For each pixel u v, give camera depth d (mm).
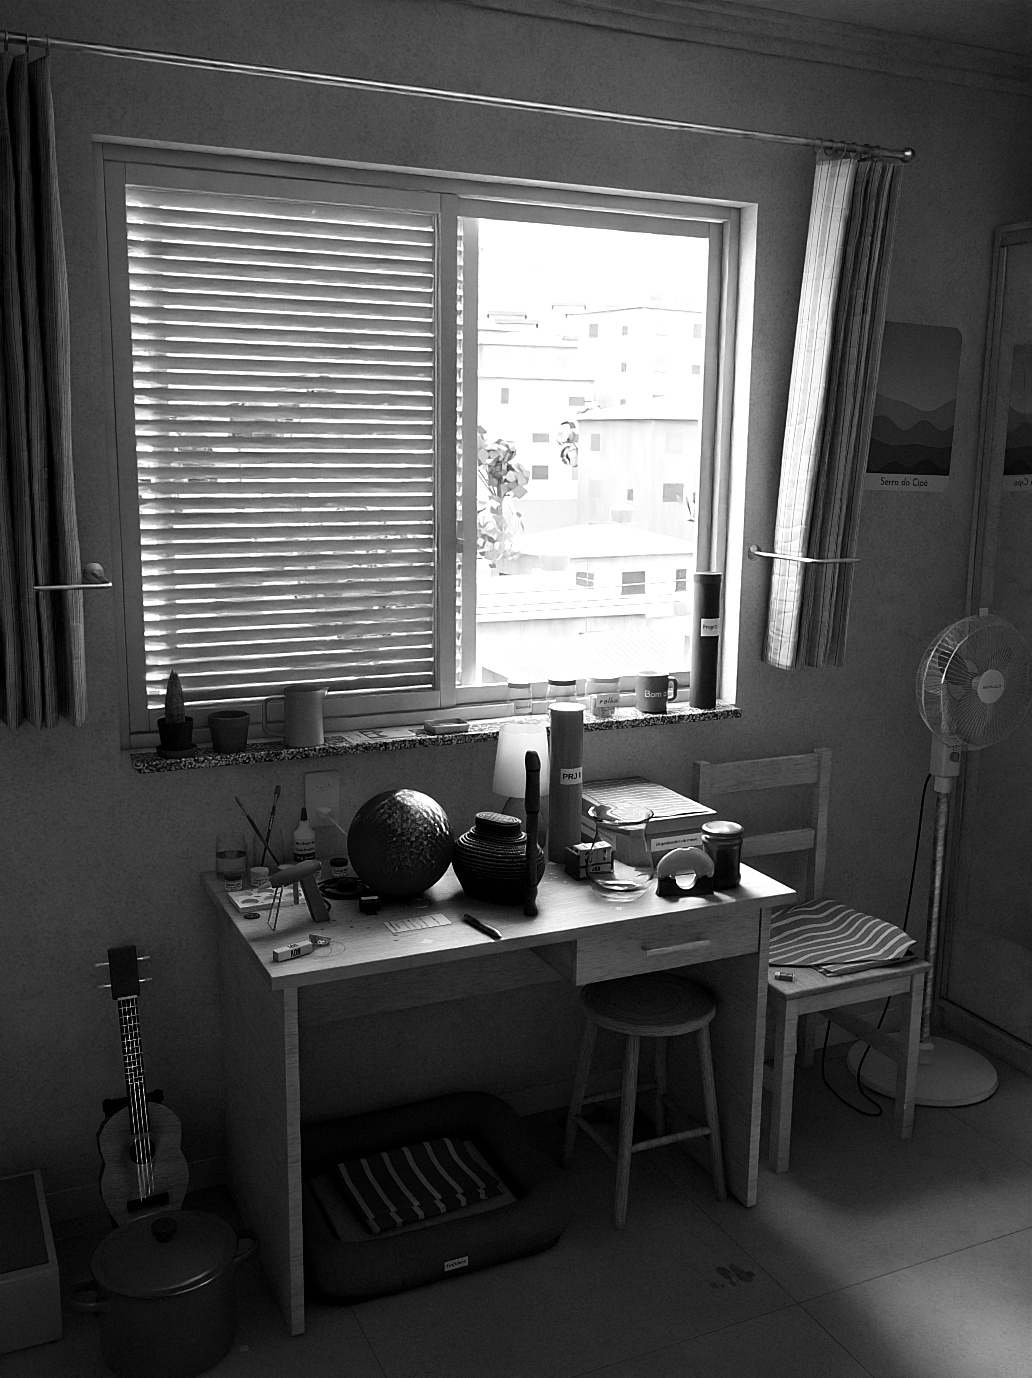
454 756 2982
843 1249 2719
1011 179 3364
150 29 2441
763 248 3087
